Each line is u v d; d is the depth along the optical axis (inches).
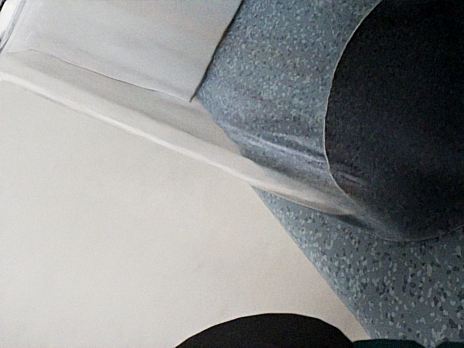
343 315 18.51
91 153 14.83
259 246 16.92
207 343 2.31
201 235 16.36
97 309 16.42
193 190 15.83
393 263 9.71
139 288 16.49
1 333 15.99
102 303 16.39
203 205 16.05
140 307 16.71
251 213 16.48
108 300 16.40
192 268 16.66
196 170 15.65
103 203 15.37
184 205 15.92
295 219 11.40
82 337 16.62
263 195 12.25
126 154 15.05
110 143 14.85
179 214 15.98
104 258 15.92
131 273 16.27
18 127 14.19
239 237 16.66
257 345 2.19
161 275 16.51
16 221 15.00
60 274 15.79
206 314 17.31
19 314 15.92
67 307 16.18
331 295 18.12
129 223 15.73
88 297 16.22
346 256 10.38
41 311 16.04
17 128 14.20
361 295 10.00
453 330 8.77
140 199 15.57
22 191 14.76
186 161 15.49
